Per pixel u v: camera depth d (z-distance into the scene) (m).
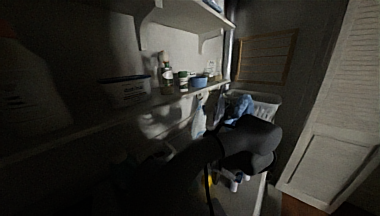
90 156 0.488
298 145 0.893
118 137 0.571
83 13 0.374
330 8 0.661
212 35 0.793
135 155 0.652
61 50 0.354
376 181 0.760
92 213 0.380
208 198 0.197
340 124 0.697
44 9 0.304
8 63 0.163
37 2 0.291
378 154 0.594
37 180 0.365
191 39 0.834
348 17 0.538
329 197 0.839
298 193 0.996
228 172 0.311
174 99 0.431
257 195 0.444
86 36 0.395
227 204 0.423
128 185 0.426
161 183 0.115
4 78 0.165
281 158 1.166
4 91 0.170
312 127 0.799
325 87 0.691
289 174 1.014
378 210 0.772
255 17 1.022
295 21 0.835
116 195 0.446
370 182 0.787
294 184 1.002
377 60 0.514
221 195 0.457
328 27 0.692
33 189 0.359
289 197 1.047
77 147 0.444
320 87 0.708
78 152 0.450
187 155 0.132
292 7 0.821
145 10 0.412
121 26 0.474
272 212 0.946
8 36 0.168
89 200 0.406
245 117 0.213
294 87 0.964
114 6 0.400
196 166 0.130
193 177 0.128
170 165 0.127
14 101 0.179
